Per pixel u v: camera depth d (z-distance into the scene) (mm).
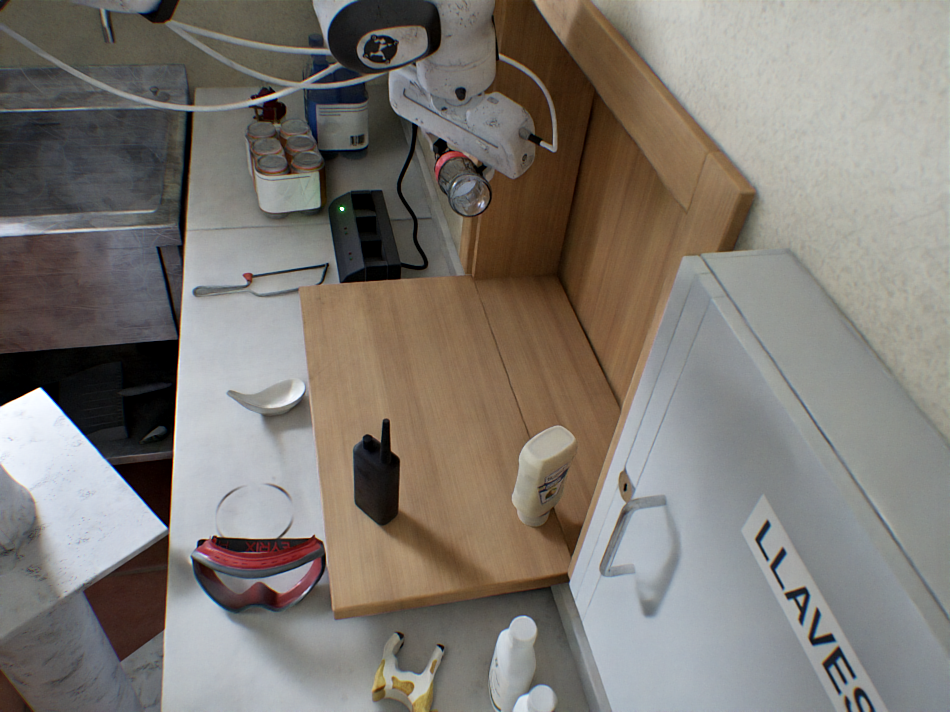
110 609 1872
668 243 985
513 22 1049
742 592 448
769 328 436
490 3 766
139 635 1834
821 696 384
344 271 1402
